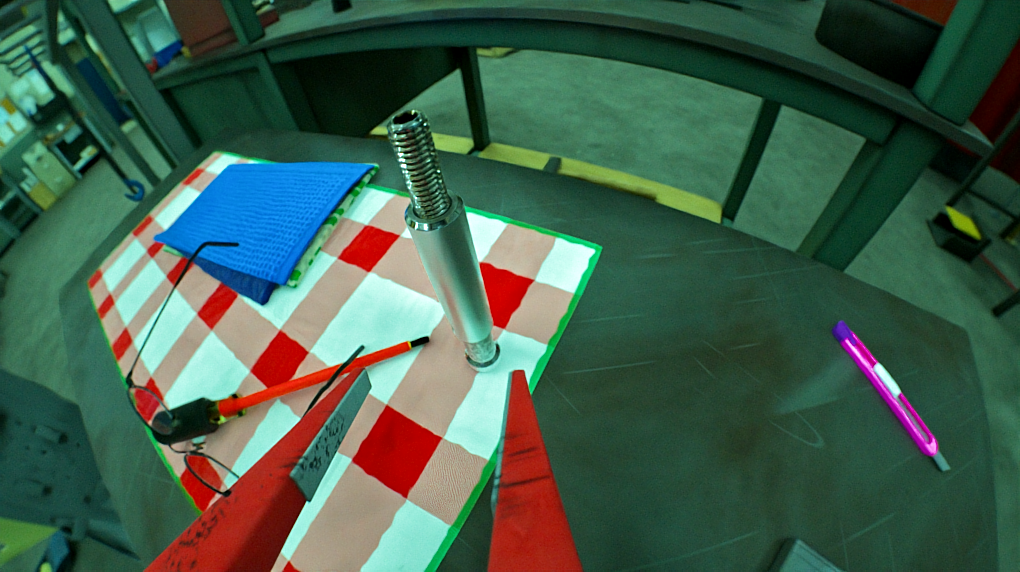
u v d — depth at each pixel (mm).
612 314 236
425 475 185
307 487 76
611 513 164
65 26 2408
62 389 1060
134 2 3235
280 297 272
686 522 155
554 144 1662
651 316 232
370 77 775
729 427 182
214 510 57
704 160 1528
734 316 224
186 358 242
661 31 233
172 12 550
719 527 149
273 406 214
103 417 208
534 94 2022
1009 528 385
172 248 312
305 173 347
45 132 2799
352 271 280
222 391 222
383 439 199
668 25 226
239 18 403
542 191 314
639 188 1065
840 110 208
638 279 251
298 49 443
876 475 141
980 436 127
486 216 300
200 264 288
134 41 5460
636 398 201
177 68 635
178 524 160
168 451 192
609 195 304
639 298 241
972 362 160
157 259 335
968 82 113
